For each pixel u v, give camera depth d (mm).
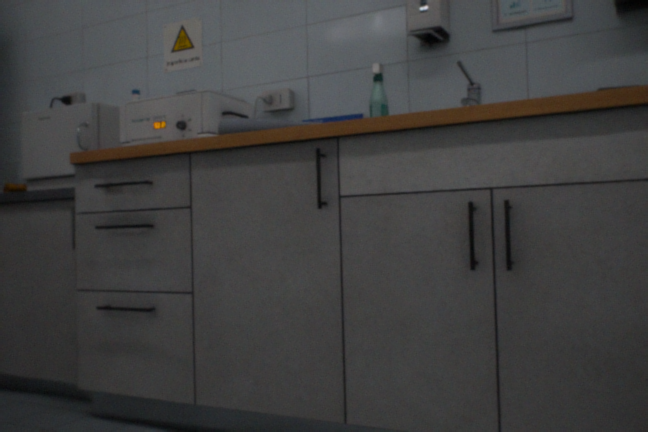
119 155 2015
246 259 1806
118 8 2847
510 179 1466
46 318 2409
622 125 1359
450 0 2133
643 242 1336
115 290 2041
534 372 1435
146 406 2051
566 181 1409
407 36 2203
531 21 1998
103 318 2064
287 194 1746
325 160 1692
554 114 1428
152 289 1968
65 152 2479
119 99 2835
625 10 1877
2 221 2538
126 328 2016
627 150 1353
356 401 1639
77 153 2103
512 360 1458
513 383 1456
